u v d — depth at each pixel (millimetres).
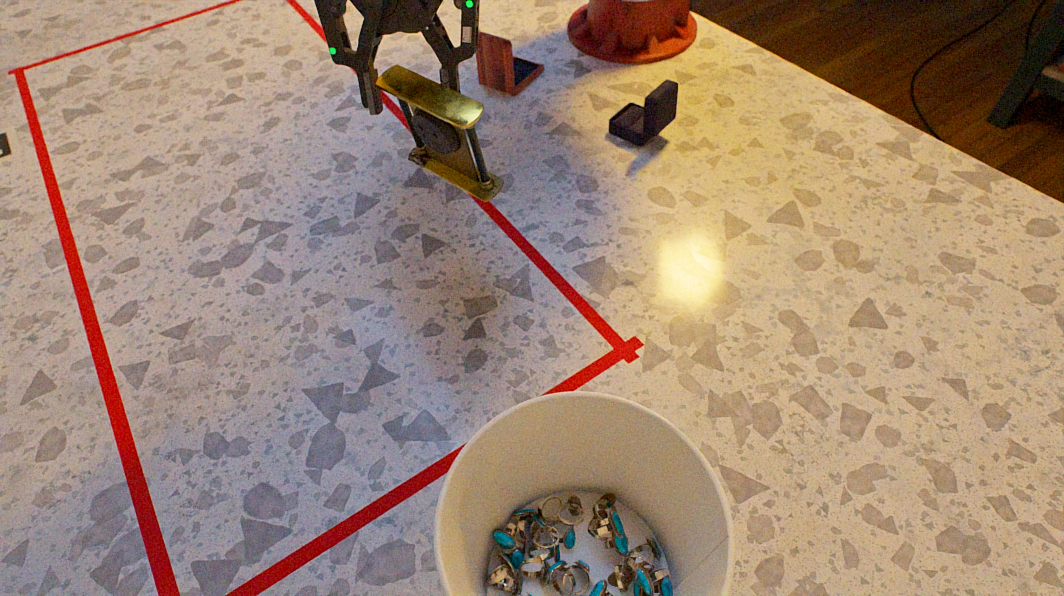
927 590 480
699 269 699
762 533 513
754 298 669
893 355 615
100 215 809
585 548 501
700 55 982
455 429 588
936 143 818
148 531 539
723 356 625
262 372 640
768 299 668
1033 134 2049
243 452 583
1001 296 655
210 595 503
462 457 423
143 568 519
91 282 733
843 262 695
